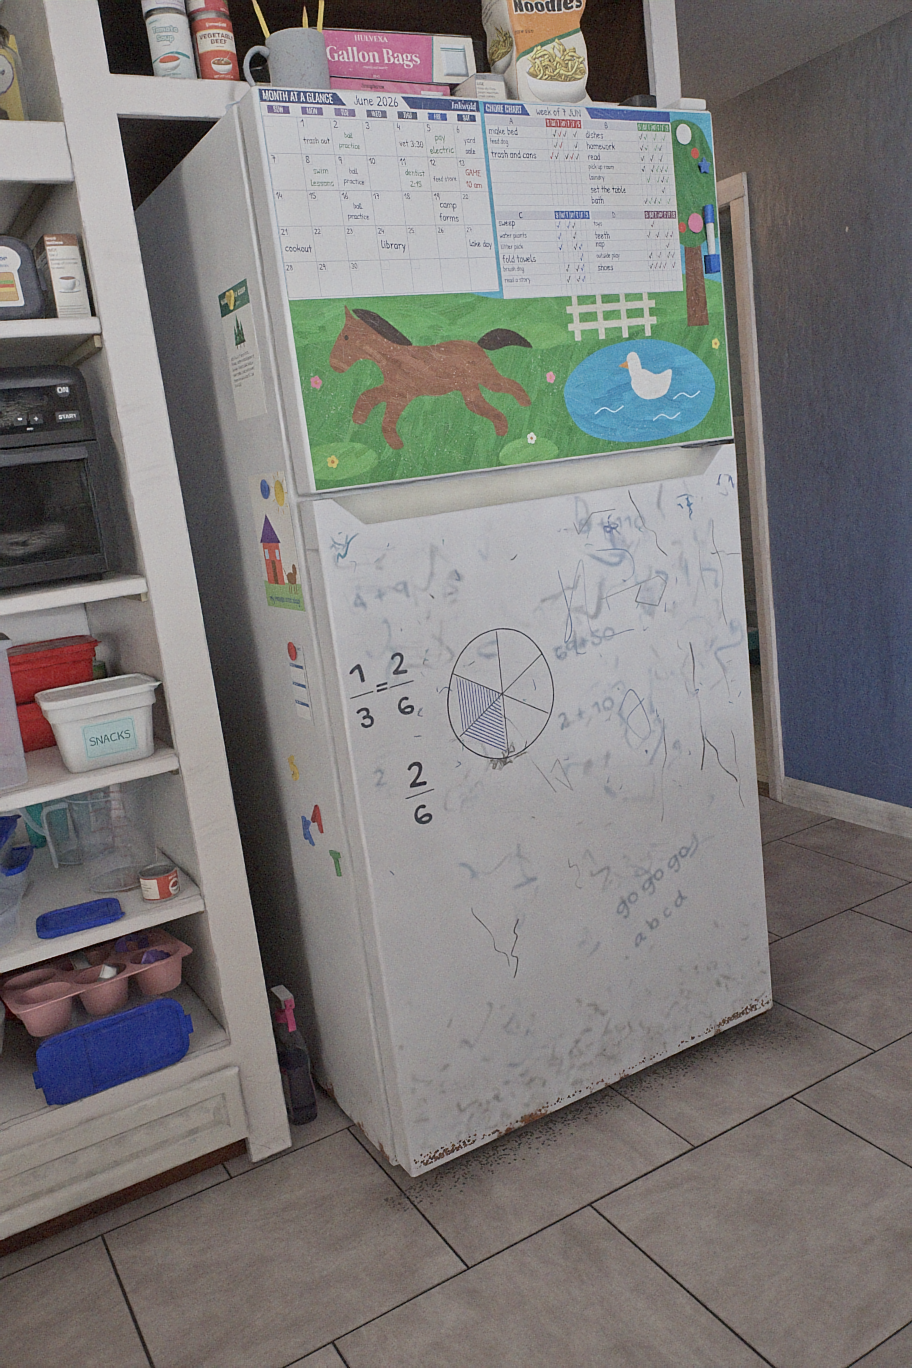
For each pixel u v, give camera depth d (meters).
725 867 2.102
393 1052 1.782
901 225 2.749
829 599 3.198
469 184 1.661
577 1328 1.534
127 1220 1.883
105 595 1.729
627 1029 2.025
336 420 1.601
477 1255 1.699
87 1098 1.808
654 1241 1.682
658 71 2.135
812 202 2.966
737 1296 1.556
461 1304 1.604
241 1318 1.630
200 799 1.845
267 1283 1.695
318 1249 1.755
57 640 2.086
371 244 1.594
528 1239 1.719
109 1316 1.667
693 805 2.042
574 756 1.890
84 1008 1.915
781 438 3.230
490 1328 1.553
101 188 1.656
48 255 1.668
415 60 1.762
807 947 2.550
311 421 1.582
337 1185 1.907
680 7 2.413
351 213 1.573
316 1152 2.008
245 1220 1.846
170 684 1.797
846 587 3.134
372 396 1.625
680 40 2.617
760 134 3.070
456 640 1.746
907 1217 1.666
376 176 1.586
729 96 3.113
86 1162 1.797
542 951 1.905
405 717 1.716
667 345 1.886
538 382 1.765
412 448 1.667
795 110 2.952
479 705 1.781
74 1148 1.784
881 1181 1.750
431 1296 1.627
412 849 1.750
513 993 1.884
